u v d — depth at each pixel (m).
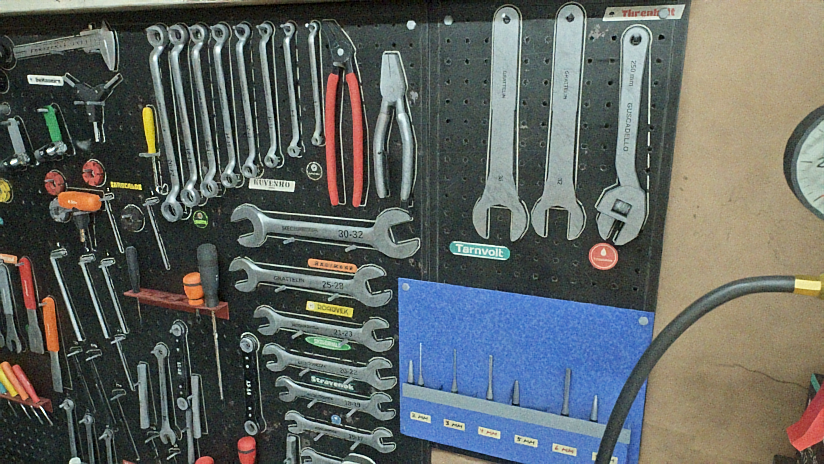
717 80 0.673
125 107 0.985
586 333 0.785
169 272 1.044
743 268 0.713
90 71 0.993
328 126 0.829
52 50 0.987
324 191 0.883
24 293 1.193
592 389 0.802
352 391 0.960
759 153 0.676
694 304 0.363
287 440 1.021
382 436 0.953
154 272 1.058
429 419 0.892
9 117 1.095
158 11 0.911
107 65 0.967
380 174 0.817
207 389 1.084
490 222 0.798
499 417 0.846
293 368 0.994
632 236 0.712
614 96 0.701
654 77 0.680
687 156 0.704
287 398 1.007
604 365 0.787
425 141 0.803
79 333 1.171
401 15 0.771
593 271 0.763
